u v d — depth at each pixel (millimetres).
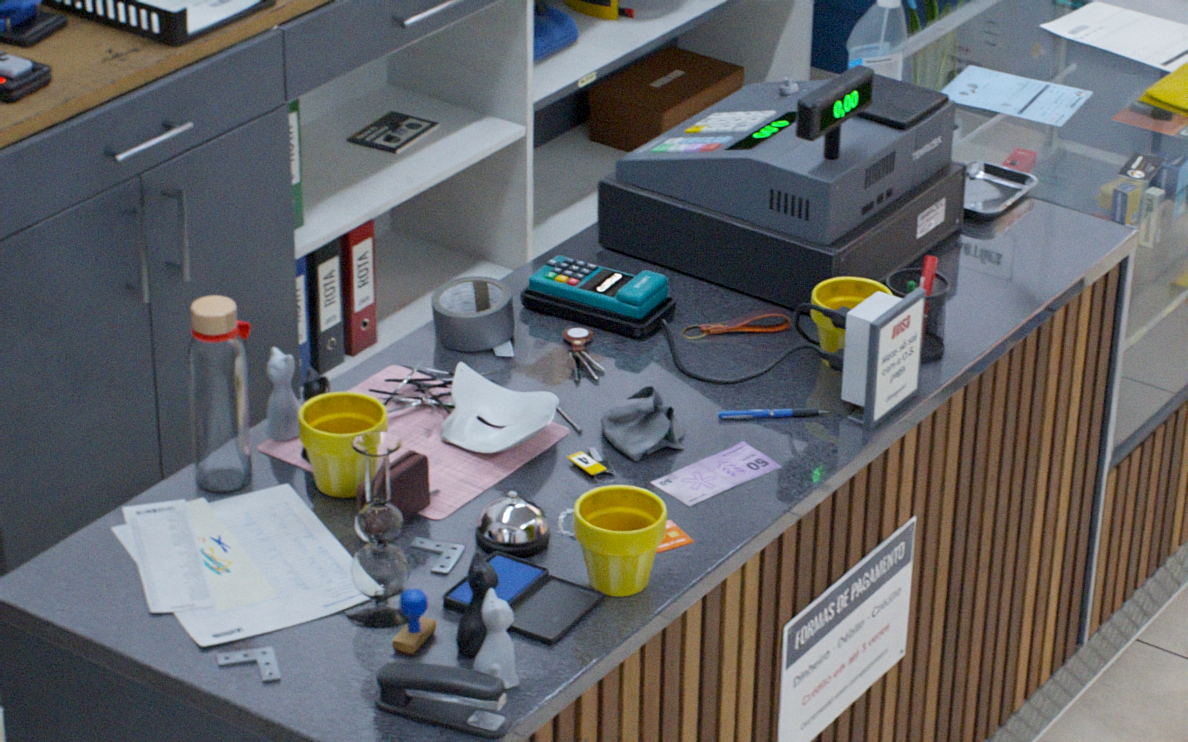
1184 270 4849
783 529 3418
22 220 4393
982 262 4007
